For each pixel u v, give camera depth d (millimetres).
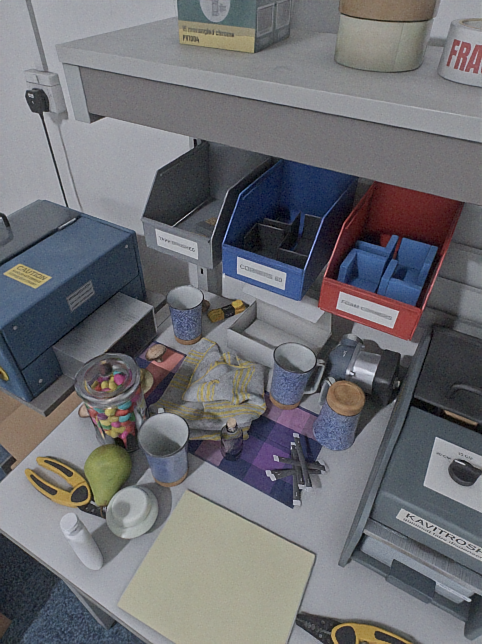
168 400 873
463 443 588
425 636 598
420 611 619
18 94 1142
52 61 1020
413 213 759
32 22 967
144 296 1092
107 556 665
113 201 1209
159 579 636
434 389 634
